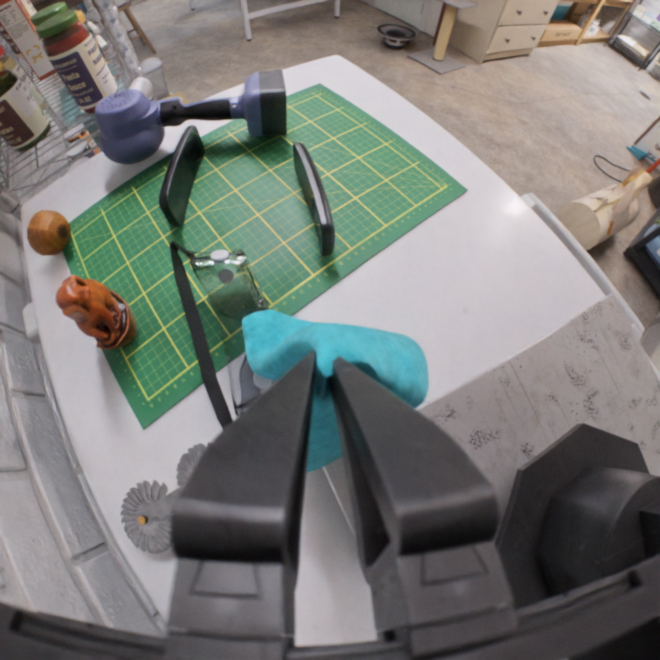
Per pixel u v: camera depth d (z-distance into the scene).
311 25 2.085
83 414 0.259
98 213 0.335
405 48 1.978
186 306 0.256
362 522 0.077
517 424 0.255
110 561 0.291
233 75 1.769
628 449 0.238
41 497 0.261
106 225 0.328
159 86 1.744
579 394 0.265
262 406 0.077
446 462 0.057
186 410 0.267
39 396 0.352
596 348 0.282
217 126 0.390
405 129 0.397
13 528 0.201
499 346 0.297
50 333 0.284
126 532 0.220
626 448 0.238
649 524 0.145
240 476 0.054
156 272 0.308
